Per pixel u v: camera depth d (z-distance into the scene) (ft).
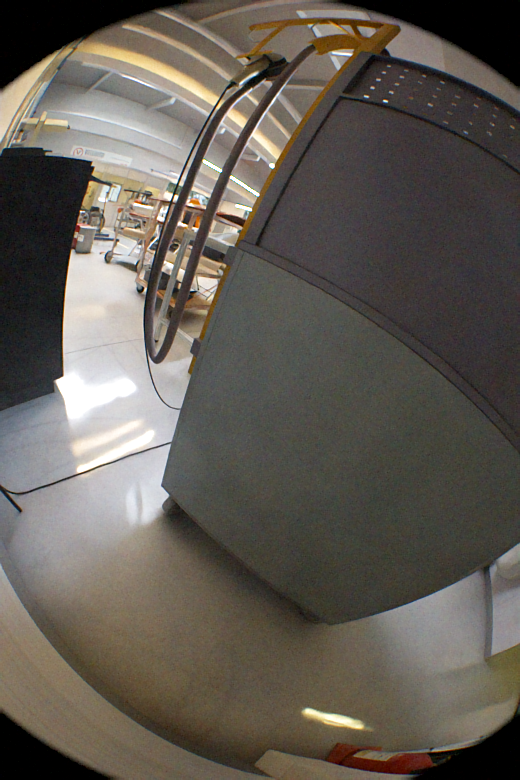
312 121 0.751
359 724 0.952
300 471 1.520
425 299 0.898
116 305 6.625
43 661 0.460
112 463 3.011
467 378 0.887
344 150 0.785
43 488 2.171
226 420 1.721
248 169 24.249
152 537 2.522
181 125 13.444
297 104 7.576
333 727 0.953
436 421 1.008
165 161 25.669
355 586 1.581
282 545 1.845
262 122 7.988
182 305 2.146
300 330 1.250
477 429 0.894
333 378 1.236
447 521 1.074
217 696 1.225
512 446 0.792
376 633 2.326
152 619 1.746
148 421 3.921
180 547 2.588
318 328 1.197
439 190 0.652
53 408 3.076
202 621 1.954
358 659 1.930
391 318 1.011
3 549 1.270
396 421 1.121
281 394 1.427
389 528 1.294
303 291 1.173
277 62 0.704
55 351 2.917
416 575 1.261
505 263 0.612
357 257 0.996
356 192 0.867
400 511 1.228
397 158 0.678
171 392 4.759
